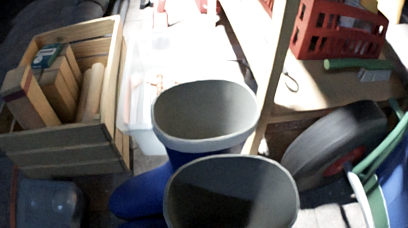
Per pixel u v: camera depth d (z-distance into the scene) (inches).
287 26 12.63
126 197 17.74
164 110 13.22
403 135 13.58
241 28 25.43
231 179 11.61
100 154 19.12
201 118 15.31
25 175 21.19
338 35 19.92
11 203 18.49
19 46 37.42
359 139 13.62
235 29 25.42
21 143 16.19
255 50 22.90
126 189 18.14
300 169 15.63
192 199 12.22
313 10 17.80
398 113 14.05
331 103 18.69
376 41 20.39
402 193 13.98
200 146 10.83
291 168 16.56
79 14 32.36
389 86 20.52
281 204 10.18
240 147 12.74
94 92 24.79
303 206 20.08
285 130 25.53
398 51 39.25
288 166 17.00
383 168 18.03
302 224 18.98
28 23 43.69
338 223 18.61
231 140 10.99
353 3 21.23
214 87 13.59
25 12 49.04
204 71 30.36
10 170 21.22
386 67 19.23
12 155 17.21
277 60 14.40
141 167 22.66
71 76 25.40
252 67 21.48
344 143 13.66
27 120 18.13
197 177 10.89
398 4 44.96
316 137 14.85
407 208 12.64
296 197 8.96
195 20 39.65
